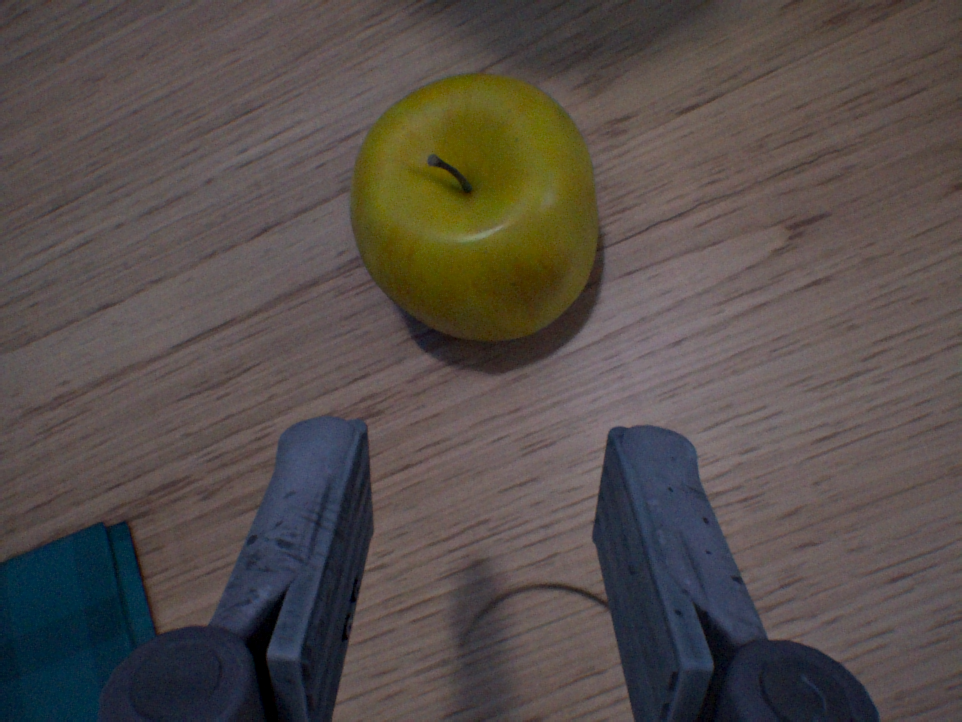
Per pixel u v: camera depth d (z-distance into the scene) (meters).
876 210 0.227
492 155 0.192
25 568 0.264
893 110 0.231
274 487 0.101
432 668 0.233
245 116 0.283
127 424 0.272
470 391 0.245
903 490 0.212
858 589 0.210
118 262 0.284
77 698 0.249
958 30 0.231
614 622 0.107
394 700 0.234
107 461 0.271
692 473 0.106
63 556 0.262
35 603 0.259
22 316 0.290
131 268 0.283
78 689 0.249
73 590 0.257
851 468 0.216
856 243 0.226
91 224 0.290
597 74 0.254
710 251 0.236
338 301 0.261
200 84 0.290
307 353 0.261
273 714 0.091
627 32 0.255
